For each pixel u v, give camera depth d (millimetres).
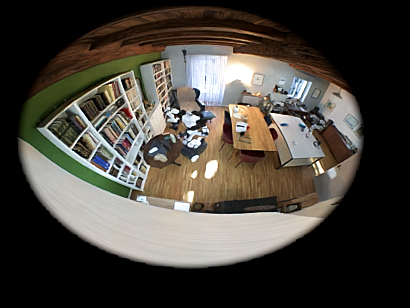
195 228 102
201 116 2029
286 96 3652
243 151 2475
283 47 510
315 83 2619
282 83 3197
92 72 970
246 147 2188
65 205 56
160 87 2926
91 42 503
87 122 926
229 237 70
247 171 2540
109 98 1224
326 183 1460
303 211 749
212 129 3638
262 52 923
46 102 524
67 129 703
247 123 2722
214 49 2597
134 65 1836
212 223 129
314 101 3371
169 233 77
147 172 2573
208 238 69
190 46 2568
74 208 61
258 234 67
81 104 900
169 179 2480
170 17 372
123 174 1644
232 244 52
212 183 2380
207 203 2021
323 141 3017
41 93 432
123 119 1621
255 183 2276
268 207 902
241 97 4175
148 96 2801
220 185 2330
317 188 1696
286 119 2880
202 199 2100
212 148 3106
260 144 2225
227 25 444
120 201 181
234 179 2415
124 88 1536
